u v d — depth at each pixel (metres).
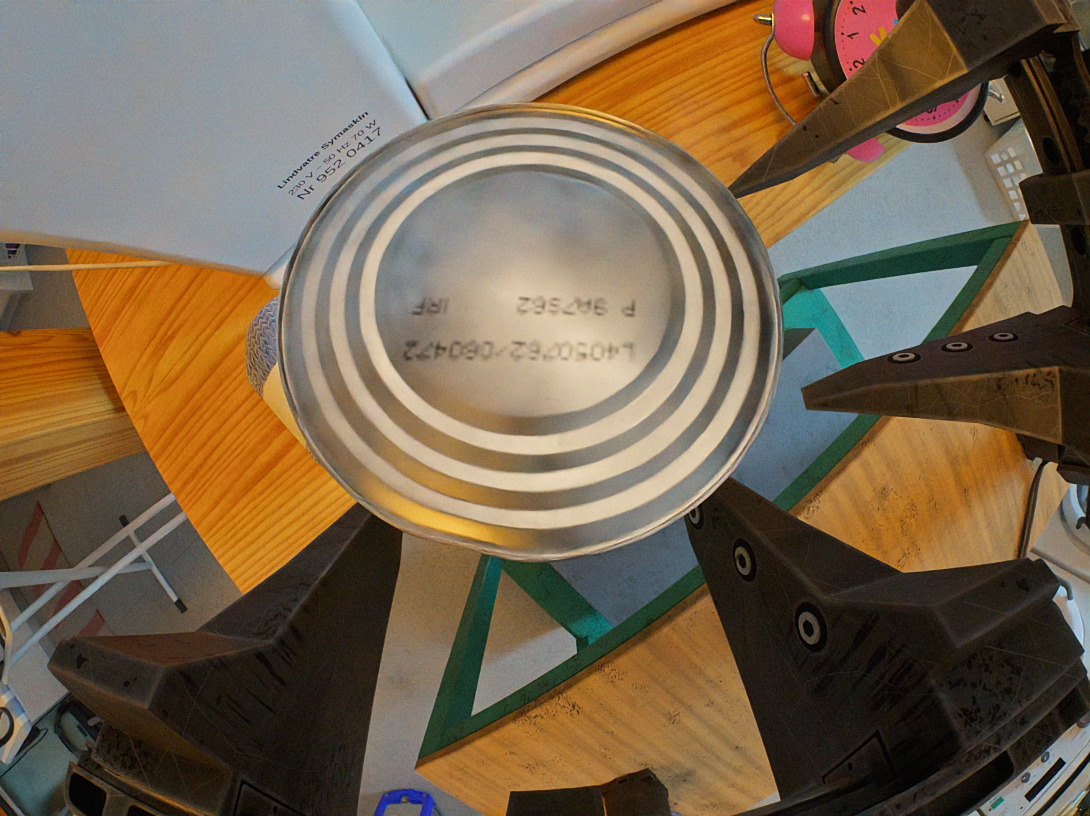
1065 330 0.057
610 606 0.801
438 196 0.068
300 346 0.061
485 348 0.062
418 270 0.065
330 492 0.270
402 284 0.064
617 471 0.058
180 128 0.093
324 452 0.058
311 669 0.064
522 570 0.901
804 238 0.940
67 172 0.069
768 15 0.181
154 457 0.271
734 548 0.081
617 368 0.062
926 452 0.308
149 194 0.105
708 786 0.361
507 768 0.358
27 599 1.201
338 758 0.065
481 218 0.067
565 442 0.059
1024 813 0.260
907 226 0.921
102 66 0.053
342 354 0.061
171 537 1.086
